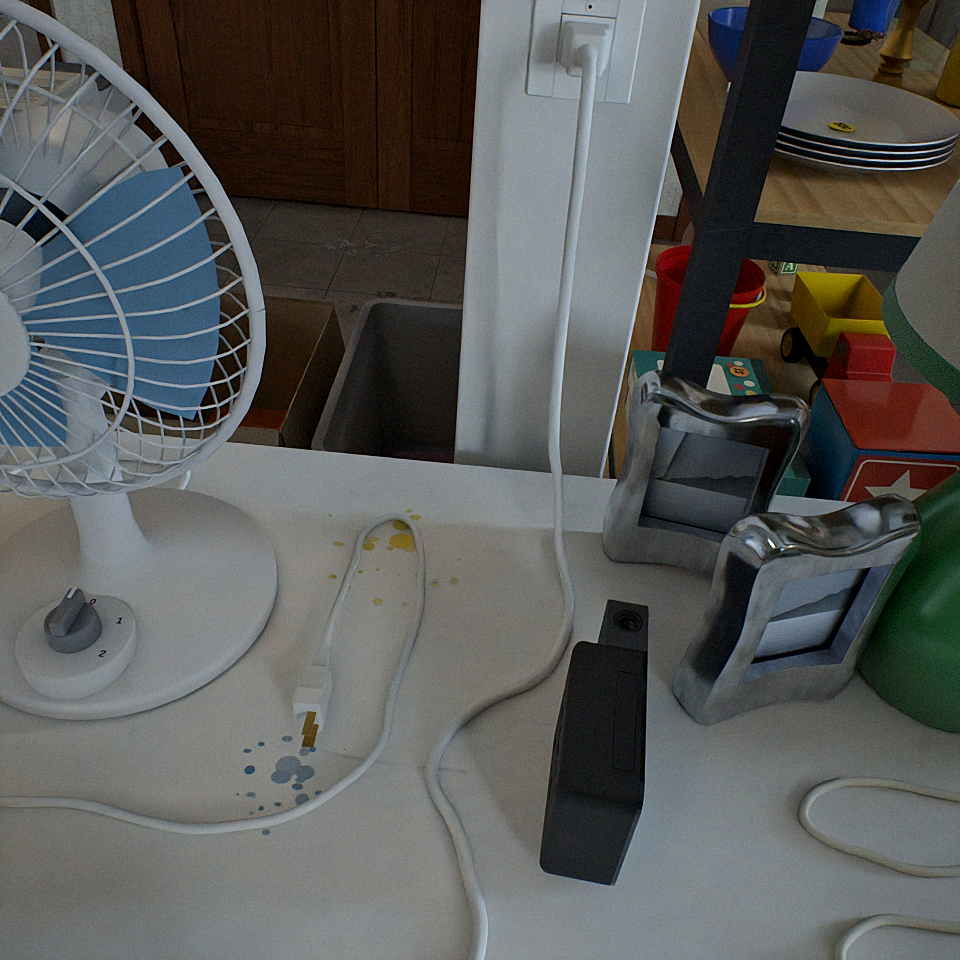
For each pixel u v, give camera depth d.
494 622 0.611
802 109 0.836
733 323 1.233
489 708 0.554
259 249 2.693
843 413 0.999
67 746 0.513
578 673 0.462
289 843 0.476
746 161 0.676
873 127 0.807
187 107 2.812
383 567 0.645
